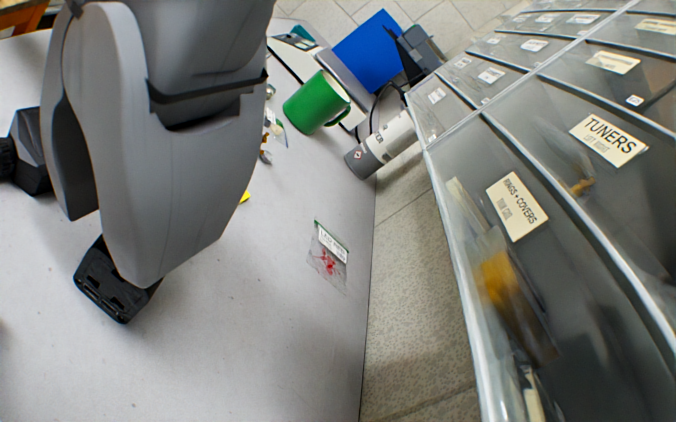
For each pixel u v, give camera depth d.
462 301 0.154
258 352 0.294
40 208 0.193
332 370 0.354
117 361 0.191
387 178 0.828
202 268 0.297
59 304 0.176
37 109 0.189
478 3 1.415
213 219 0.171
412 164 0.782
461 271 0.171
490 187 0.206
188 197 0.141
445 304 0.392
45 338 0.157
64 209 0.156
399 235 0.590
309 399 0.305
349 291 0.471
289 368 0.310
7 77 0.199
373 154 0.725
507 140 0.242
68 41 0.099
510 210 0.177
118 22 0.090
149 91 0.104
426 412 0.297
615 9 0.240
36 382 0.138
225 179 0.161
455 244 0.192
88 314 0.191
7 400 0.117
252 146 0.170
